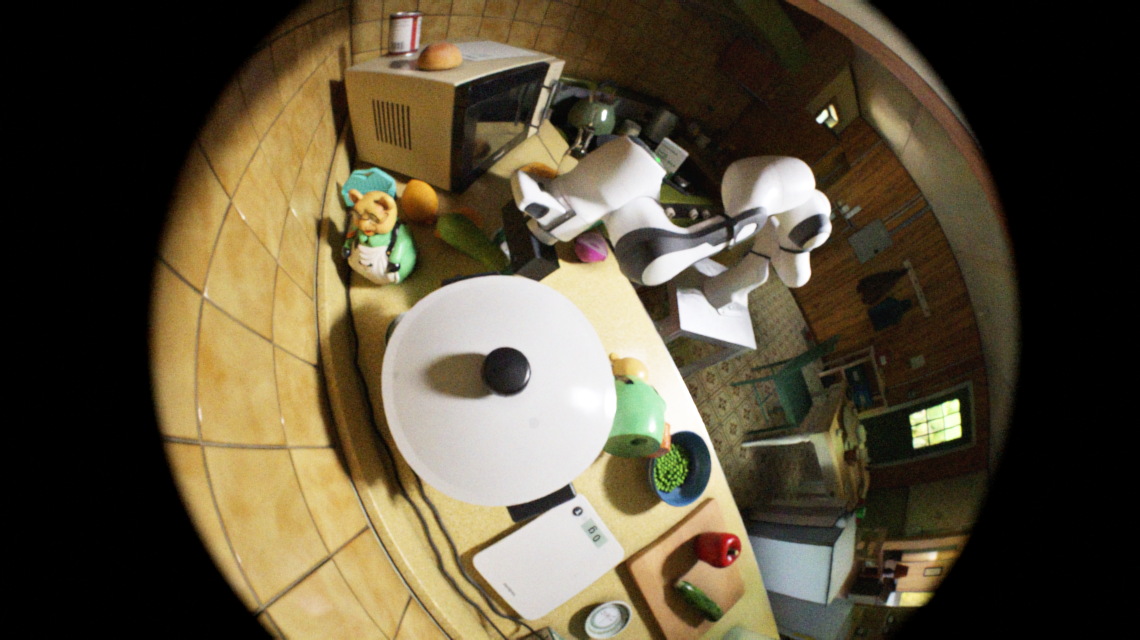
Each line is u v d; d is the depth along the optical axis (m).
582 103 0.778
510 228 0.383
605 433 0.265
